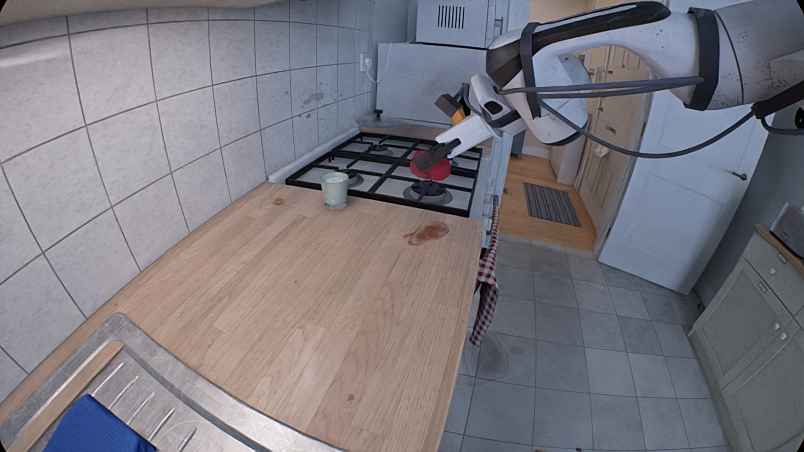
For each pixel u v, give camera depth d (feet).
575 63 1.214
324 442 0.851
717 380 3.009
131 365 0.945
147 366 0.956
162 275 1.470
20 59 0.493
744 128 3.302
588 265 6.485
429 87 4.285
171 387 0.910
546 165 12.527
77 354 0.863
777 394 1.702
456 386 3.981
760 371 2.161
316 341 1.248
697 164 4.269
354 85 3.925
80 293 1.020
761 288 2.575
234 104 2.008
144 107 1.264
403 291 1.556
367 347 1.245
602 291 5.689
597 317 5.051
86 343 0.930
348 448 0.849
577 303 5.411
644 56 0.711
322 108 3.307
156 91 1.310
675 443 2.583
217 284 1.477
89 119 0.942
